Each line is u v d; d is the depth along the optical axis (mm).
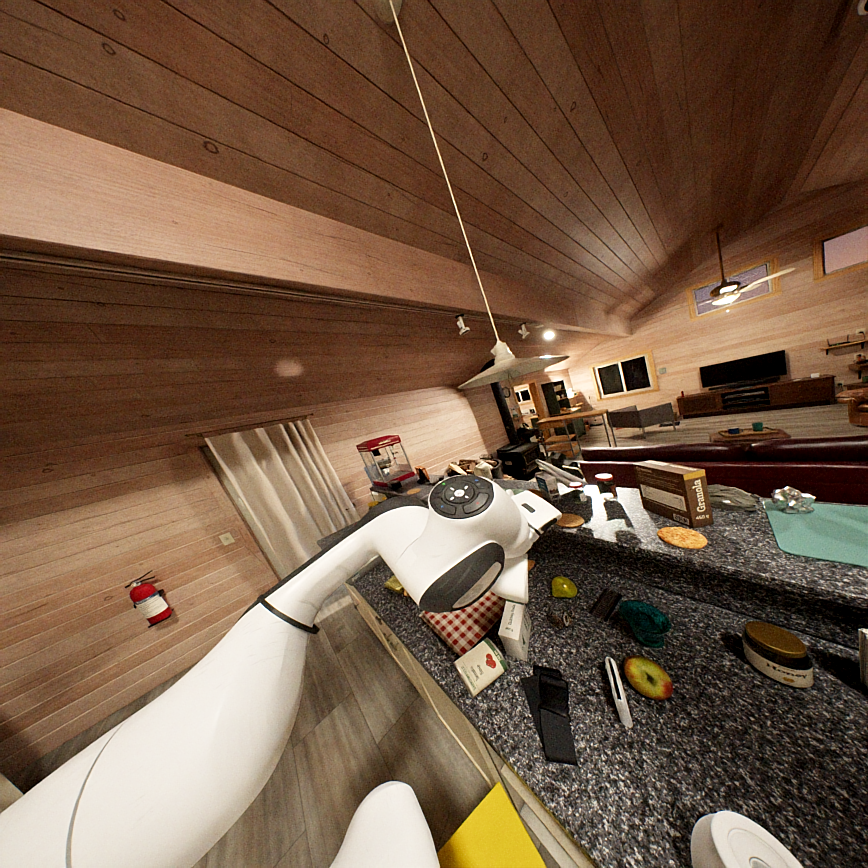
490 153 1232
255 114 804
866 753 350
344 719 1161
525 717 478
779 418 3760
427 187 1228
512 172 1366
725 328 4464
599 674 518
